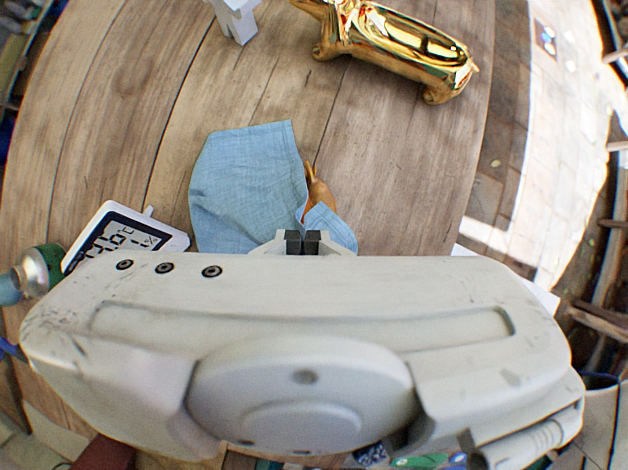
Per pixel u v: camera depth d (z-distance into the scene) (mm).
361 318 74
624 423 90
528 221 1204
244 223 191
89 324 61
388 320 74
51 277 226
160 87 248
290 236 142
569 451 138
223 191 214
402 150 265
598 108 1118
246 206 195
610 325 873
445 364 54
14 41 489
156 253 101
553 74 1088
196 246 271
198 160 245
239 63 248
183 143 257
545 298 424
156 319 69
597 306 1104
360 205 271
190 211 257
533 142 1148
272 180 203
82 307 64
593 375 196
